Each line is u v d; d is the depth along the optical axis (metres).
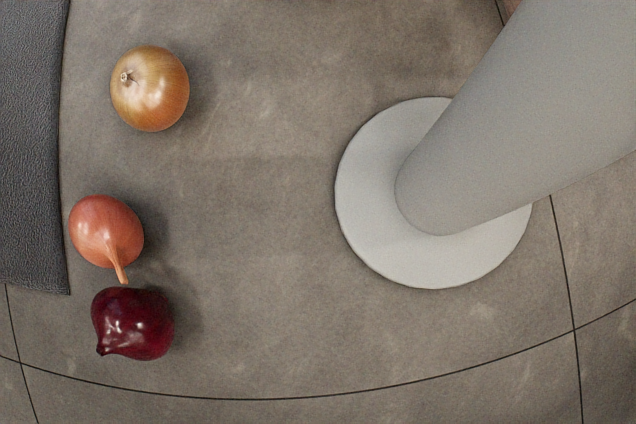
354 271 0.401
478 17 0.563
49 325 0.310
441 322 0.376
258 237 0.410
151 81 0.406
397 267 0.394
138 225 0.364
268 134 0.467
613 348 0.348
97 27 0.505
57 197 0.390
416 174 0.350
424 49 0.534
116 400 0.279
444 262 0.397
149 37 0.507
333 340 0.360
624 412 0.290
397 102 0.498
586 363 0.341
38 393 0.251
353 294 0.388
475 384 0.335
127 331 0.277
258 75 0.499
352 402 0.321
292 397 0.319
